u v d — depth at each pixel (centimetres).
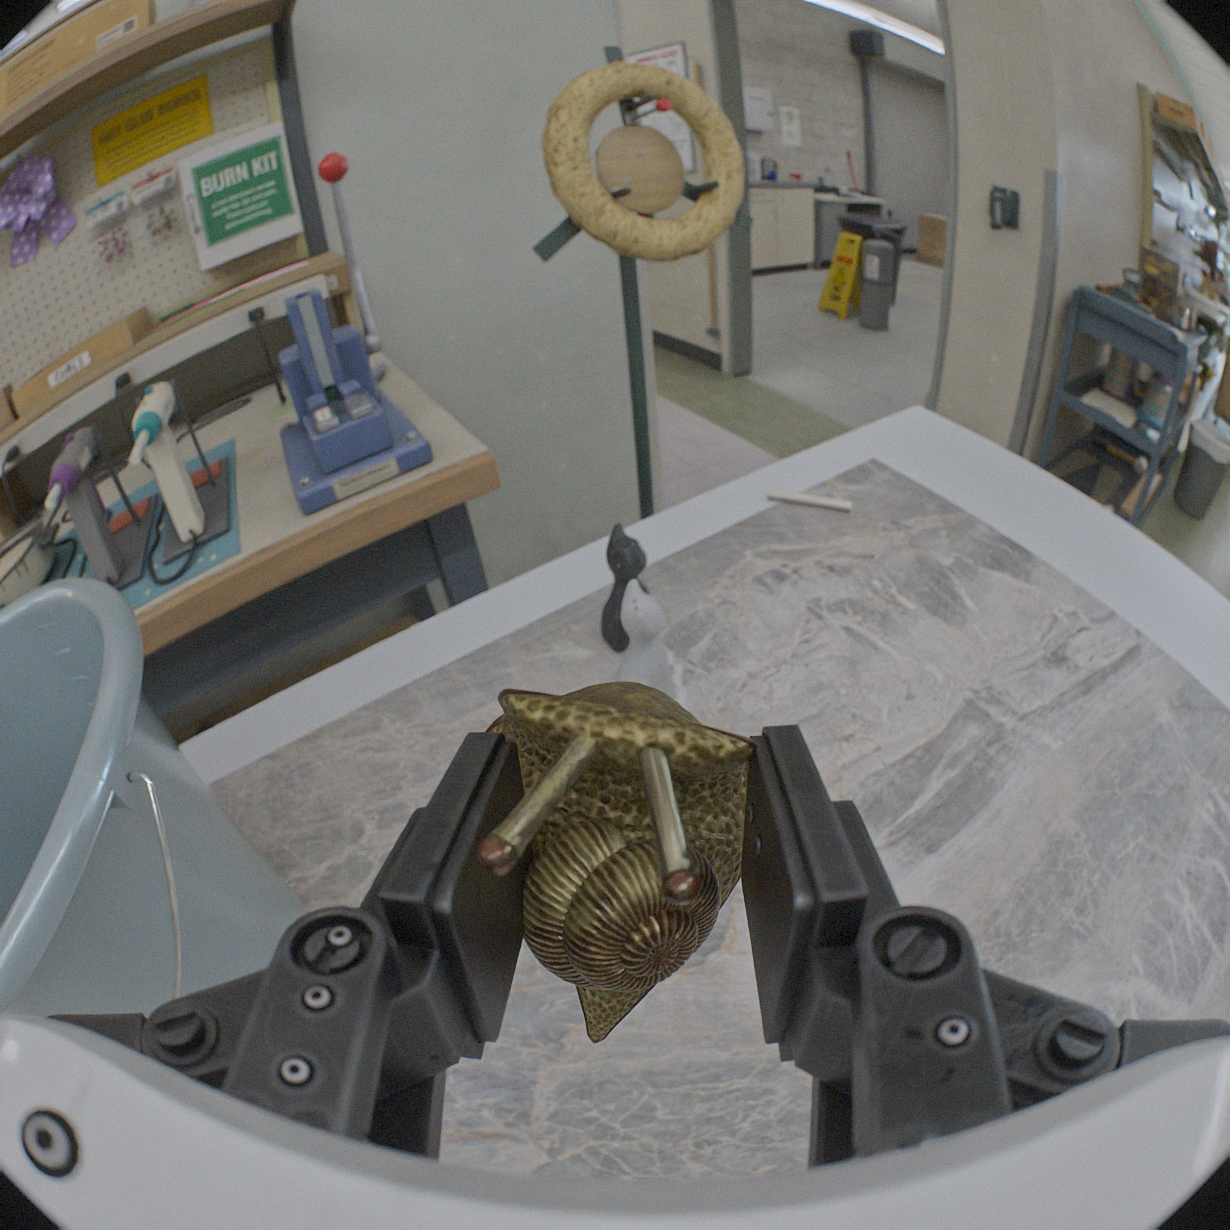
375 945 5.1
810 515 67.4
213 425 85.5
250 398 90.5
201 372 97.0
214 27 45.2
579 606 59.7
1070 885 32.3
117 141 54.2
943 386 191.6
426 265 111.3
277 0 43.4
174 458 52.0
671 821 6.9
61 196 53.2
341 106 79.5
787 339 337.9
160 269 77.0
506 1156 24.9
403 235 104.6
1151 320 107.9
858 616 55.1
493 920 7.2
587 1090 28.3
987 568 58.2
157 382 92.0
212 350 95.9
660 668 47.1
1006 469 73.0
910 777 42.0
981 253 148.5
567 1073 29.3
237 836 30.1
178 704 60.3
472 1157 24.8
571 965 8.5
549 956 8.6
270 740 50.3
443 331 122.5
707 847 10.0
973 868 35.5
